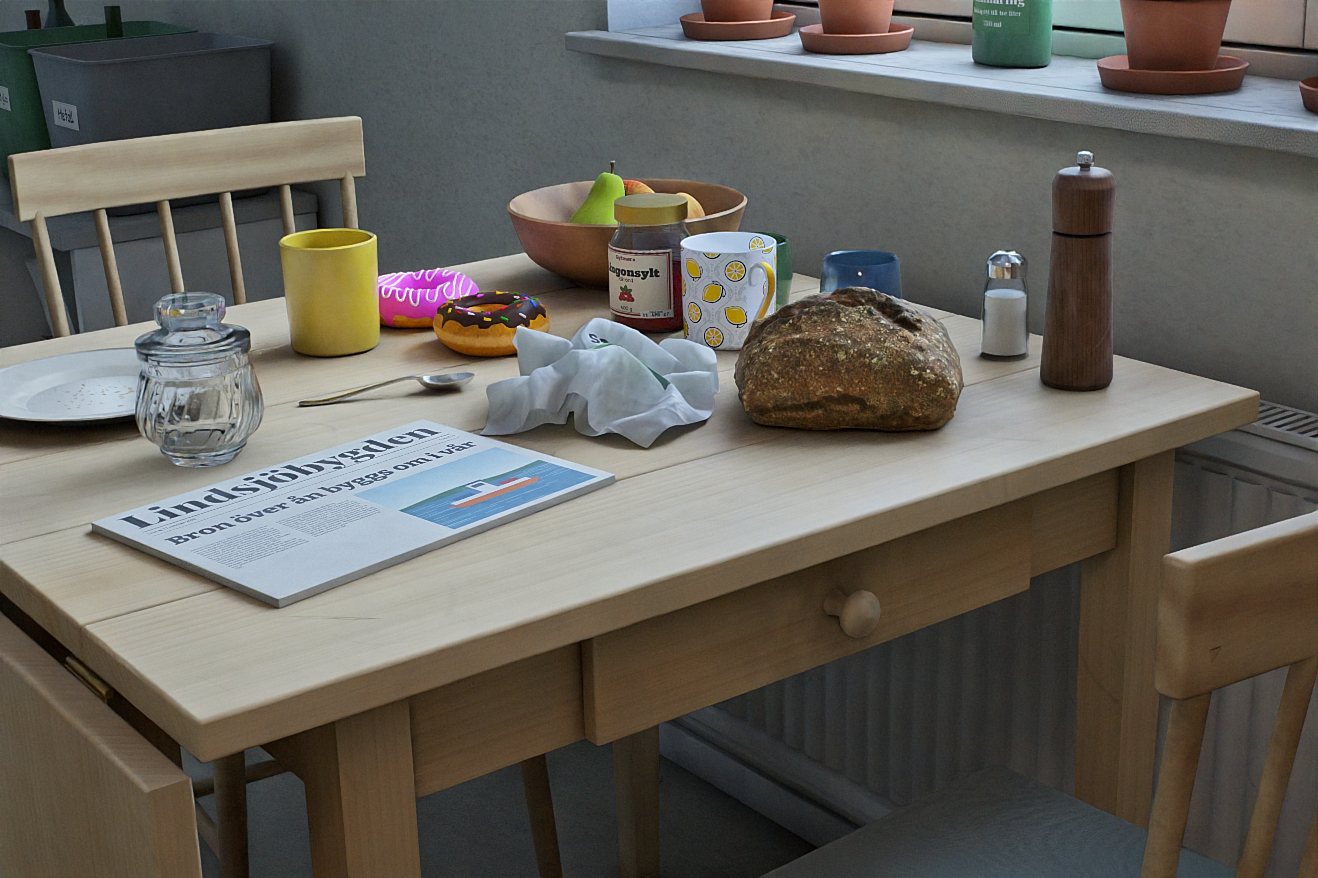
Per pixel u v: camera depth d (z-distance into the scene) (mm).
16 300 3166
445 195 2693
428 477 1317
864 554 1306
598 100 2354
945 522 1295
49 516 1280
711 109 2183
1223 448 1587
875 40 2024
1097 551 1489
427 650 1062
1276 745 966
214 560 1180
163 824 985
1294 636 926
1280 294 1625
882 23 2050
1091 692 1558
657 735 2164
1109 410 1441
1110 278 1475
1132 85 1720
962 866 1386
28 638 1162
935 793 1489
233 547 1201
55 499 1312
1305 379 1623
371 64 2784
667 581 1155
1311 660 940
